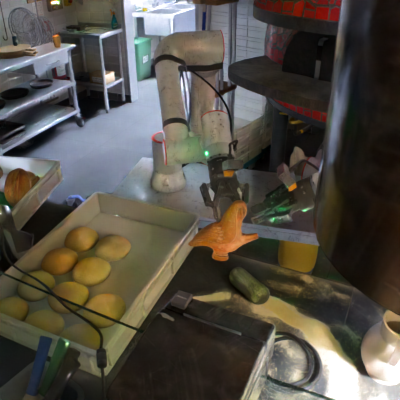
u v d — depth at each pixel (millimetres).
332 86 127
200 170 1912
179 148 1273
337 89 120
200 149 1284
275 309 1160
